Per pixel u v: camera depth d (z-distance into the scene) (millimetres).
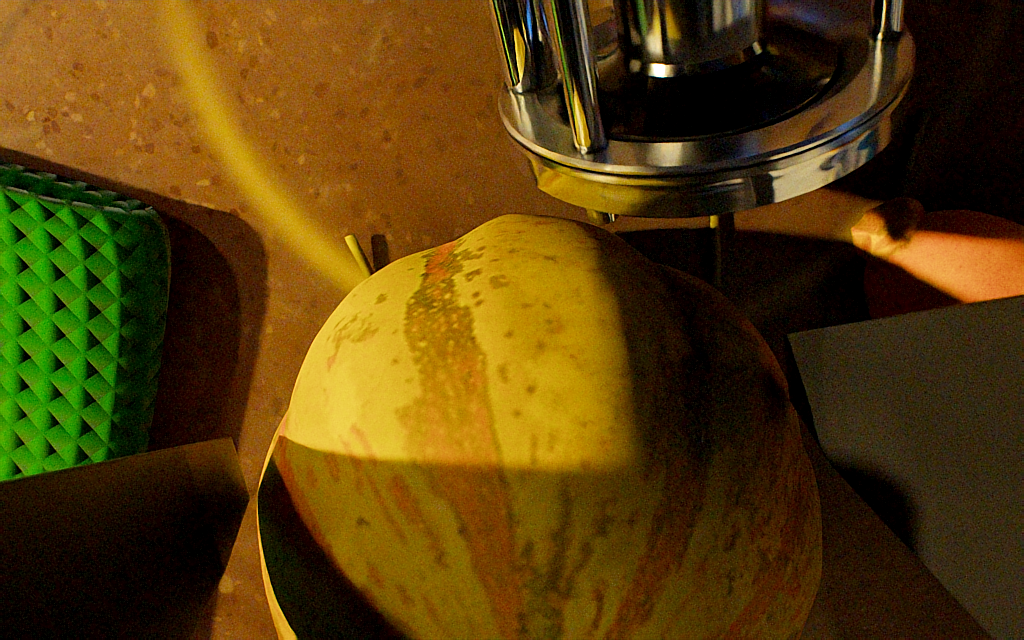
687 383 103
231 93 147
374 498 95
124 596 88
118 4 140
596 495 91
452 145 154
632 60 117
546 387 95
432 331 103
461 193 157
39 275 142
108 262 144
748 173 101
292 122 150
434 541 92
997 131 162
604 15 142
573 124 107
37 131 146
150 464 96
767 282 169
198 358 163
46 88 144
